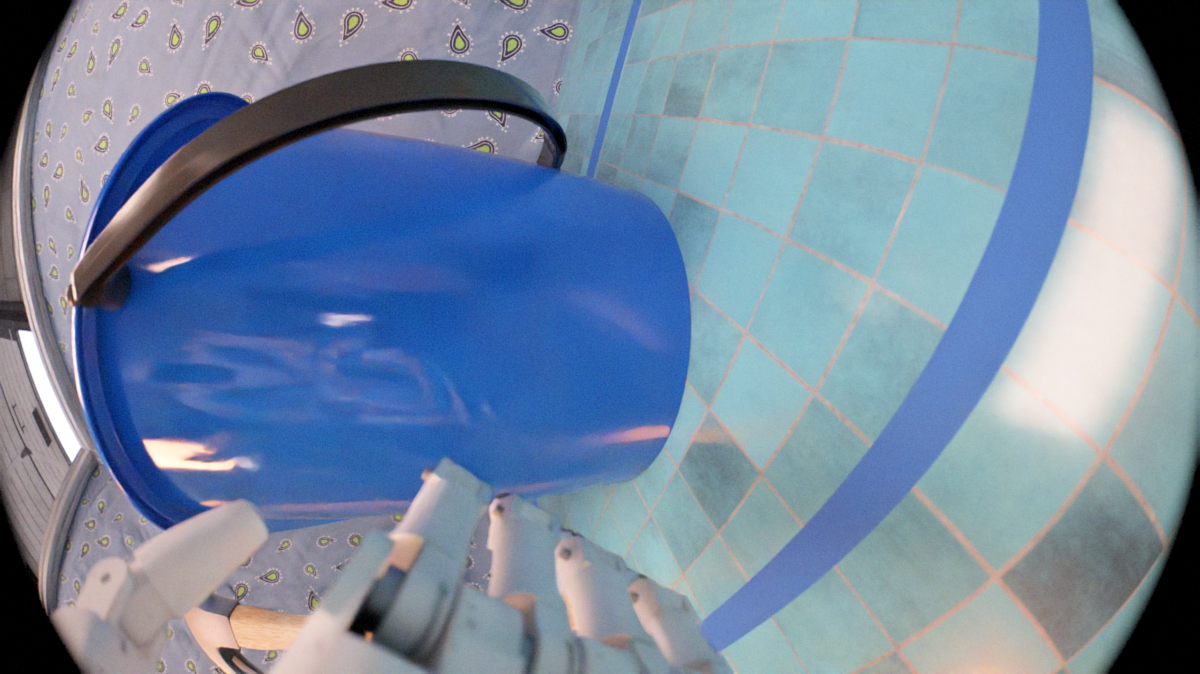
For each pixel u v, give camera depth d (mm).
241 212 100
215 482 103
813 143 118
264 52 270
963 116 66
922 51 73
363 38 312
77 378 53
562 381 155
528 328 146
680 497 183
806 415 121
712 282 172
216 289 92
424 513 58
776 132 134
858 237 104
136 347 75
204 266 90
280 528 166
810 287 122
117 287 64
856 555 93
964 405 71
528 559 64
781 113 130
